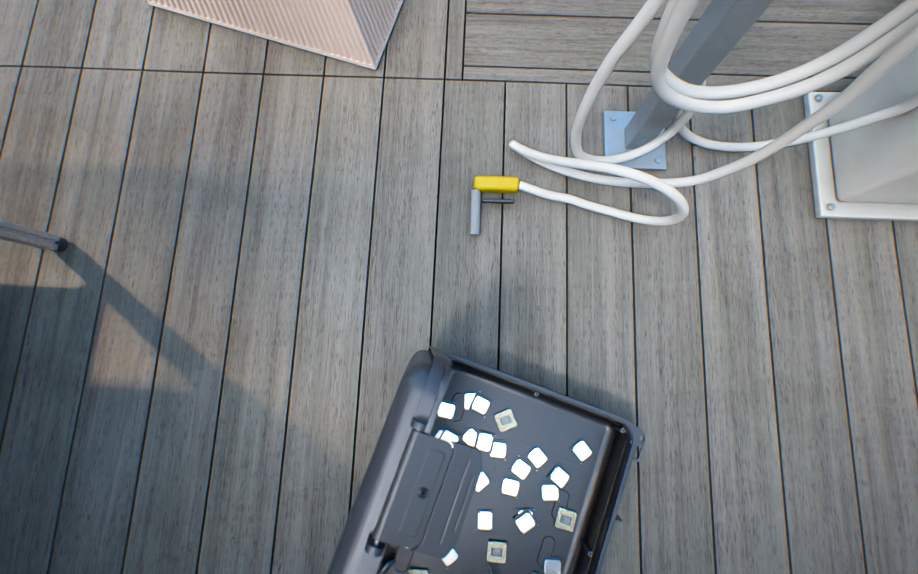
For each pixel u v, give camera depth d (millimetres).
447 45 1015
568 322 904
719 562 826
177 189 957
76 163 968
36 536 838
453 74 1002
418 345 897
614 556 828
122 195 955
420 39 1018
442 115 1008
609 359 891
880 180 825
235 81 1001
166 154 971
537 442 861
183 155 970
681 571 824
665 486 849
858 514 840
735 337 898
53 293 918
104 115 988
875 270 921
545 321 905
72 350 898
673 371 887
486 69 1004
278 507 853
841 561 826
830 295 912
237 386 884
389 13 993
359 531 386
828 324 902
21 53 1015
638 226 939
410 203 949
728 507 843
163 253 932
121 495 850
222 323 906
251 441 866
